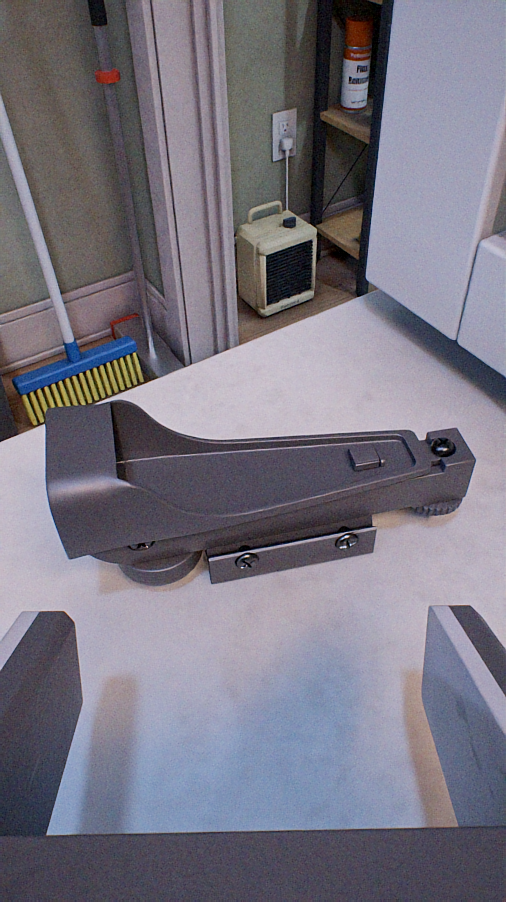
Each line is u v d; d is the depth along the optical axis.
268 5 1.516
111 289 1.705
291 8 1.550
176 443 0.180
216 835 0.056
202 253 1.488
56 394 1.527
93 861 0.054
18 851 0.055
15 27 1.275
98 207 1.574
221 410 0.235
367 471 0.179
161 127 1.275
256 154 1.725
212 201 1.410
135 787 0.150
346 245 1.842
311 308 1.847
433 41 0.191
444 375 0.247
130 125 1.408
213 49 1.209
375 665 0.170
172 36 1.183
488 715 0.091
